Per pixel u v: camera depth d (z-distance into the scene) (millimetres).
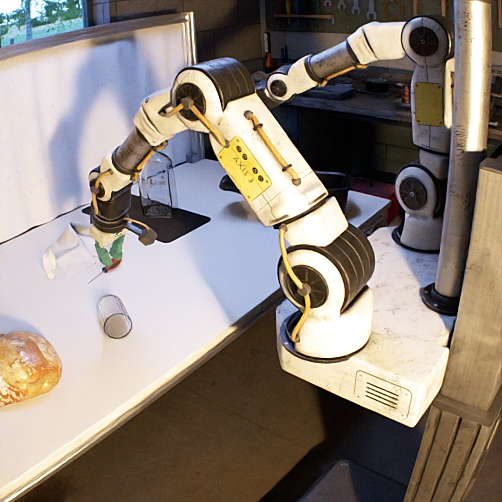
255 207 660
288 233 636
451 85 788
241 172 647
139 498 1565
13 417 892
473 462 720
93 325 1170
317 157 3009
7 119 1488
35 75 1526
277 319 770
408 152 3142
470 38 572
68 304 1252
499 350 640
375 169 3273
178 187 1929
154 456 1741
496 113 2341
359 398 688
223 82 621
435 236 891
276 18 3261
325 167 3116
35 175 1631
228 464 1704
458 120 634
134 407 992
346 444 1755
